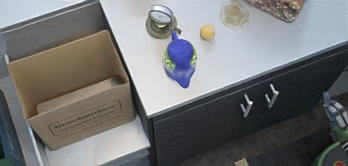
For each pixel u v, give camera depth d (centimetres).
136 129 190.4
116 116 180.8
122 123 189.1
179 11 172.1
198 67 164.7
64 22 180.0
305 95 211.3
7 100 193.9
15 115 191.8
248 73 164.2
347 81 244.1
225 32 169.4
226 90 166.5
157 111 159.2
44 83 180.7
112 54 180.9
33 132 174.5
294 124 248.5
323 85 208.1
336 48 171.9
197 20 170.9
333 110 170.3
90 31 191.9
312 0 174.1
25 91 179.4
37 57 163.3
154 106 159.8
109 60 184.7
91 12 180.9
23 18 170.4
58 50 164.4
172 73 158.8
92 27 189.9
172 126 178.4
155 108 159.6
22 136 189.0
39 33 180.1
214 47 167.4
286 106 215.4
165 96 161.0
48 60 167.6
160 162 217.0
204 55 166.3
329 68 189.7
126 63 165.0
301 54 166.8
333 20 171.4
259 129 233.8
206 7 172.7
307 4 173.5
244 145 244.4
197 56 166.1
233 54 166.5
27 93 181.8
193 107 168.8
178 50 153.3
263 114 212.5
